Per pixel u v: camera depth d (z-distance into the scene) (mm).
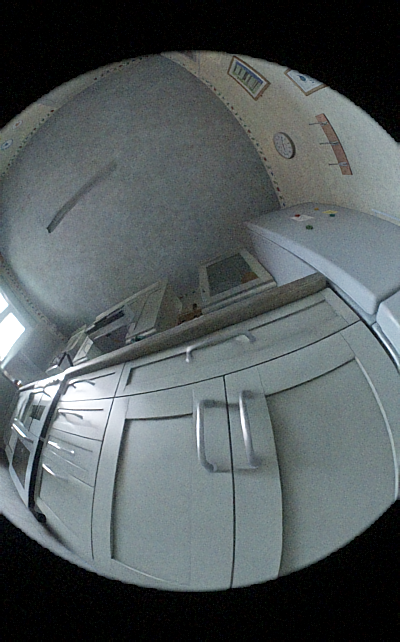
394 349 147
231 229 1615
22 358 1656
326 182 562
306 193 844
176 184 1312
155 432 307
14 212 1103
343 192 482
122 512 160
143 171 1196
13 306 1717
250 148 995
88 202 1340
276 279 912
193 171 1220
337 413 171
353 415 150
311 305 347
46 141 552
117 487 216
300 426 195
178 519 139
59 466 287
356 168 263
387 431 84
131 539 97
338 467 107
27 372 1712
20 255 1585
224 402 290
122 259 1832
